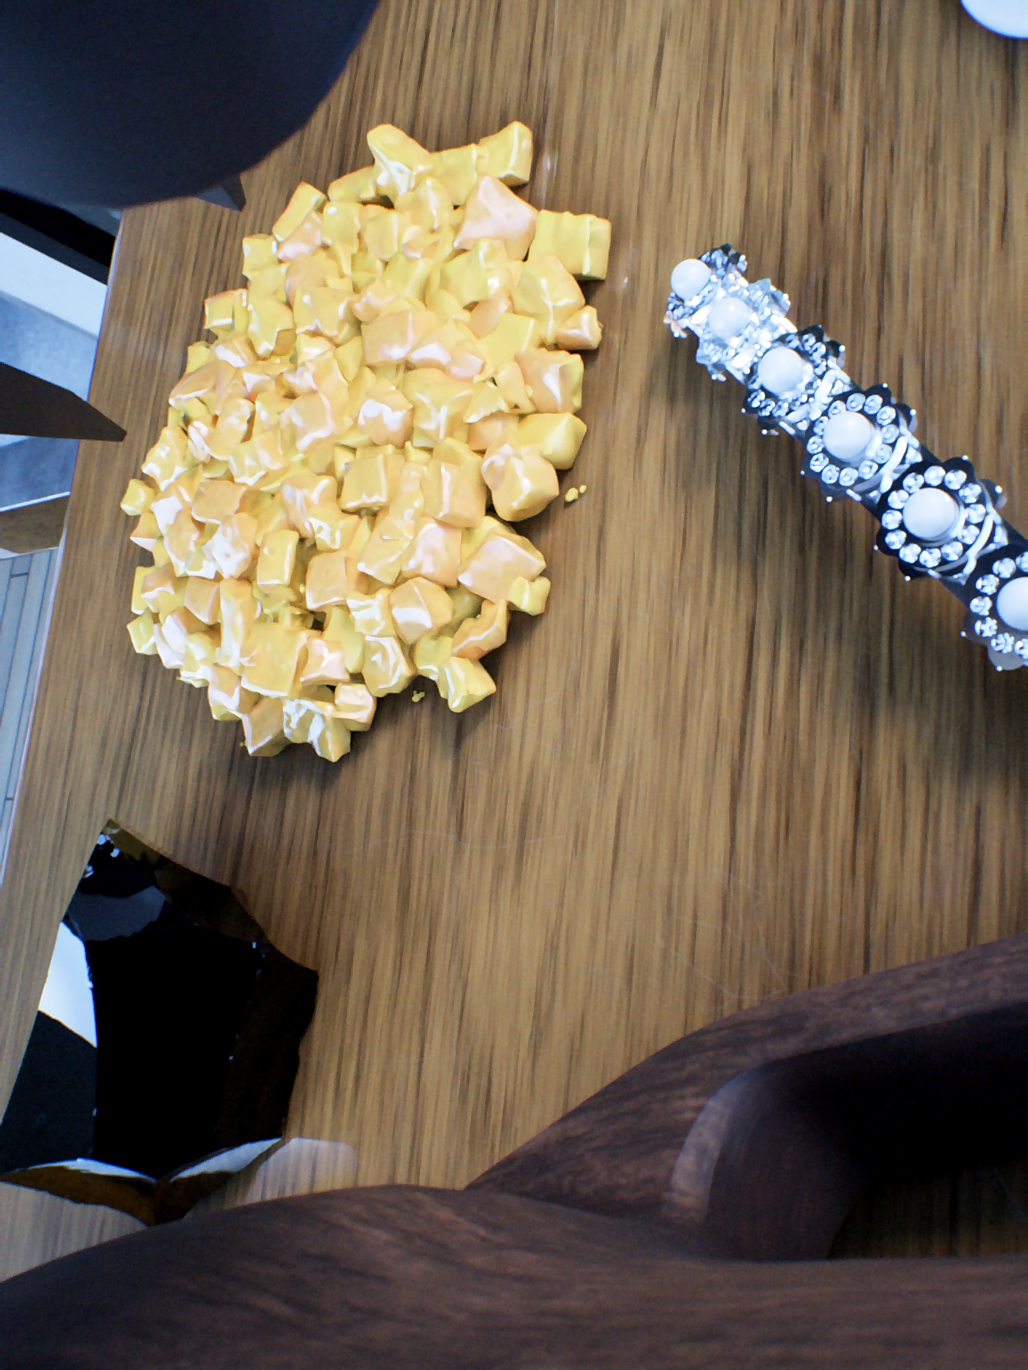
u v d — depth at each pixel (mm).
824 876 158
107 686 263
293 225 244
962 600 143
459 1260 86
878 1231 144
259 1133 200
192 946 192
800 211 182
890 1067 126
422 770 203
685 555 181
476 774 196
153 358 280
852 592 164
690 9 204
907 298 168
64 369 2110
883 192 174
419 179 224
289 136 52
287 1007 202
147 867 198
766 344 166
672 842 172
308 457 218
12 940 264
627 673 183
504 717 195
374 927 202
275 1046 202
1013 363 157
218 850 230
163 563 244
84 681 269
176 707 247
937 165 170
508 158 215
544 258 200
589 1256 89
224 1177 205
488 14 235
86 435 169
